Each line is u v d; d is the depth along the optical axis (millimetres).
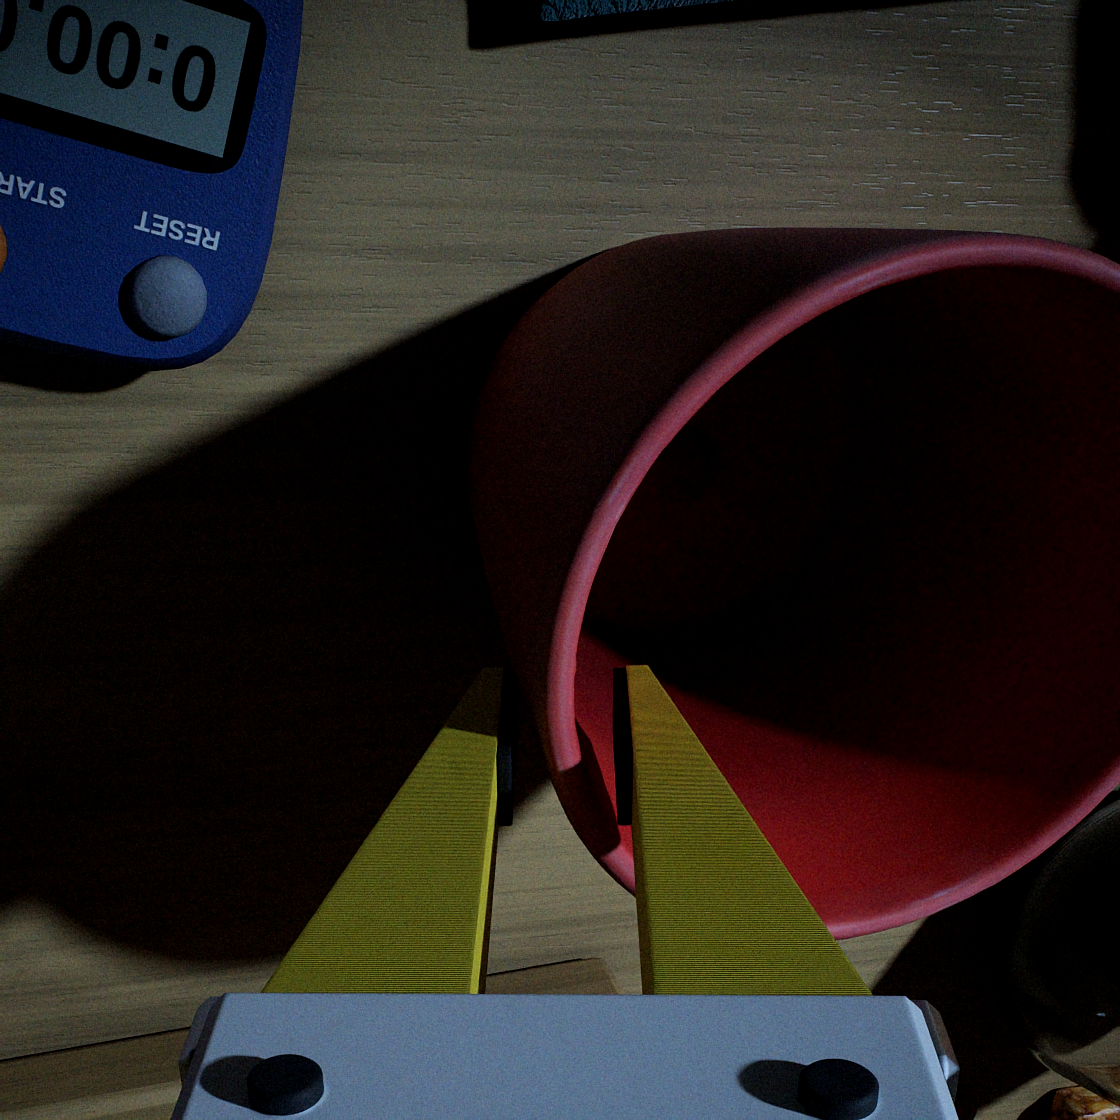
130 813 308
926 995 395
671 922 170
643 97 265
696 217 278
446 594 302
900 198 286
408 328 274
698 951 165
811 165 278
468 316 276
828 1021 128
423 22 250
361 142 256
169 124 232
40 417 265
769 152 275
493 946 350
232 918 327
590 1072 123
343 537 291
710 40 263
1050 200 294
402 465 287
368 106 254
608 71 261
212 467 277
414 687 311
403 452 285
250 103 234
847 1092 117
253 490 282
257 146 238
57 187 233
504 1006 132
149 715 299
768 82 269
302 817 319
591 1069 123
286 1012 132
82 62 225
